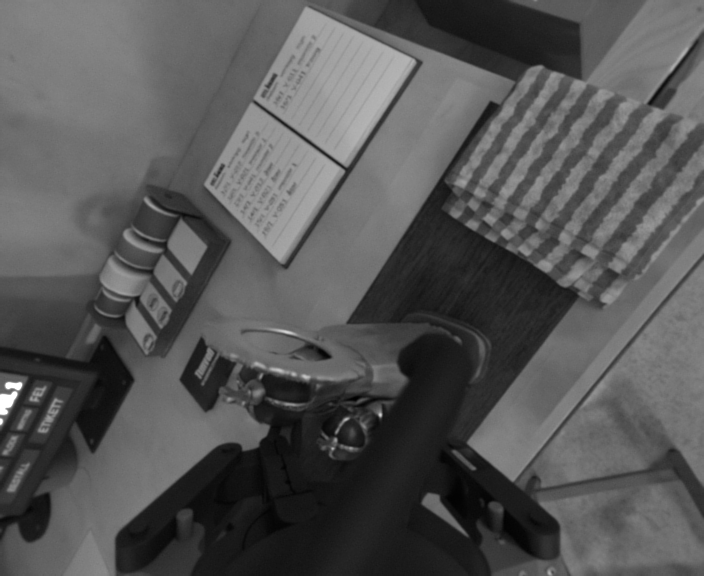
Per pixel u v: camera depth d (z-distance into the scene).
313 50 0.551
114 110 0.572
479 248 0.421
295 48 0.568
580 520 1.103
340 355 0.199
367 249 0.488
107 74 0.542
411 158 0.473
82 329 0.720
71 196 0.595
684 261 0.339
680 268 0.340
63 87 0.518
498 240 0.405
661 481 0.928
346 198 0.511
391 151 0.487
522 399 0.387
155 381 0.653
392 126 0.491
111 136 0.588
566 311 0.375
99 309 0.630
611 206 0.353
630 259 0.345
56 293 0.661
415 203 0.464
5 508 0.611
